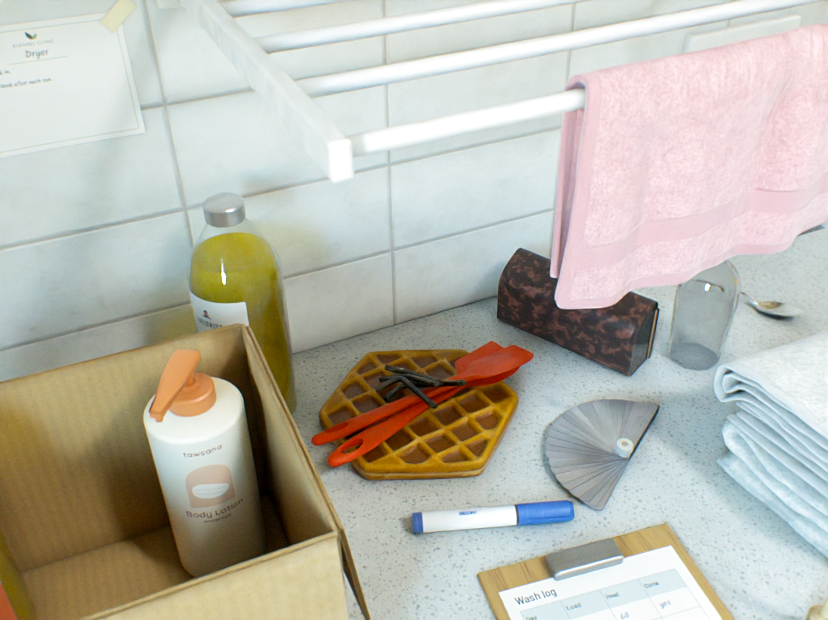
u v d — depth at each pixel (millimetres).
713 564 696
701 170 512
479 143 878
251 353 630
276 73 473
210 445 596
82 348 809
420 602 670
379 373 874
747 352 915
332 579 495
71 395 623
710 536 719
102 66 682
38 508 666
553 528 727
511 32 824
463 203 910
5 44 646
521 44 525
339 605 505
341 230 862
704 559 700
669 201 518
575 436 801
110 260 774
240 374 673
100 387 629
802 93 517
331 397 838
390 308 945
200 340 641
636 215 515
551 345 929
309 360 914
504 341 936
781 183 547
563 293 531
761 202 558
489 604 666
